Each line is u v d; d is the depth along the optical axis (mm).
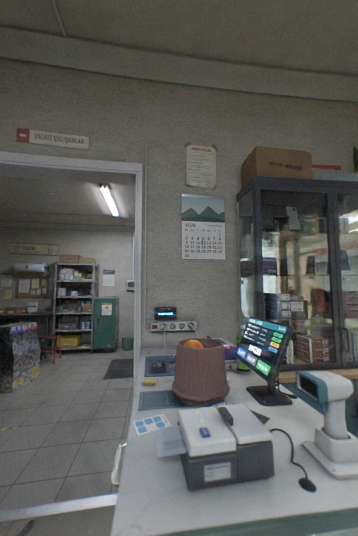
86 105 1430
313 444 488
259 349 717
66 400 2592
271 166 1316
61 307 4571
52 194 3420
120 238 5181
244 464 404
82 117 1420
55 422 2168
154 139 1474
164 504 368
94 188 3258
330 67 1546
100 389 2870
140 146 1458
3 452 1801
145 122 1474
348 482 413
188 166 1490
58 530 1219
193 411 496
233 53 1440
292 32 1340
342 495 388
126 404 2487
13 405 2510
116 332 4759
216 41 1375
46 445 1857
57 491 1444
